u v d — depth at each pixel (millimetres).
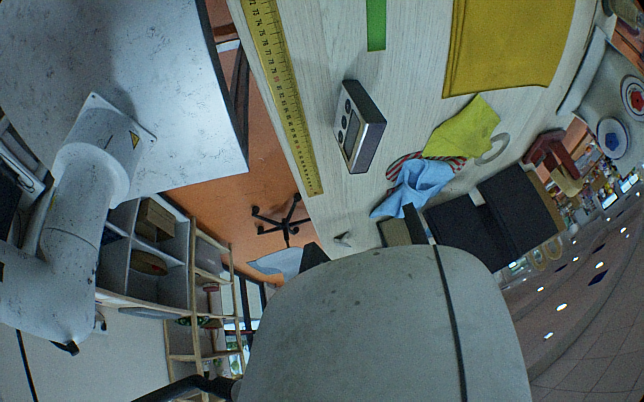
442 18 156
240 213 2016
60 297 95
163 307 1093
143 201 1359
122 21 121
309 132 266
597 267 2634
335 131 253
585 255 3955
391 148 323
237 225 2189
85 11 82
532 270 10597
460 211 528
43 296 77
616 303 959
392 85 227
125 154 210
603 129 189
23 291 57
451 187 487
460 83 228
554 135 350
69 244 124
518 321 3802
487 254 457
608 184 1480
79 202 147
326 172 340
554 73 194
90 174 167
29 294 63
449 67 208
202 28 170
